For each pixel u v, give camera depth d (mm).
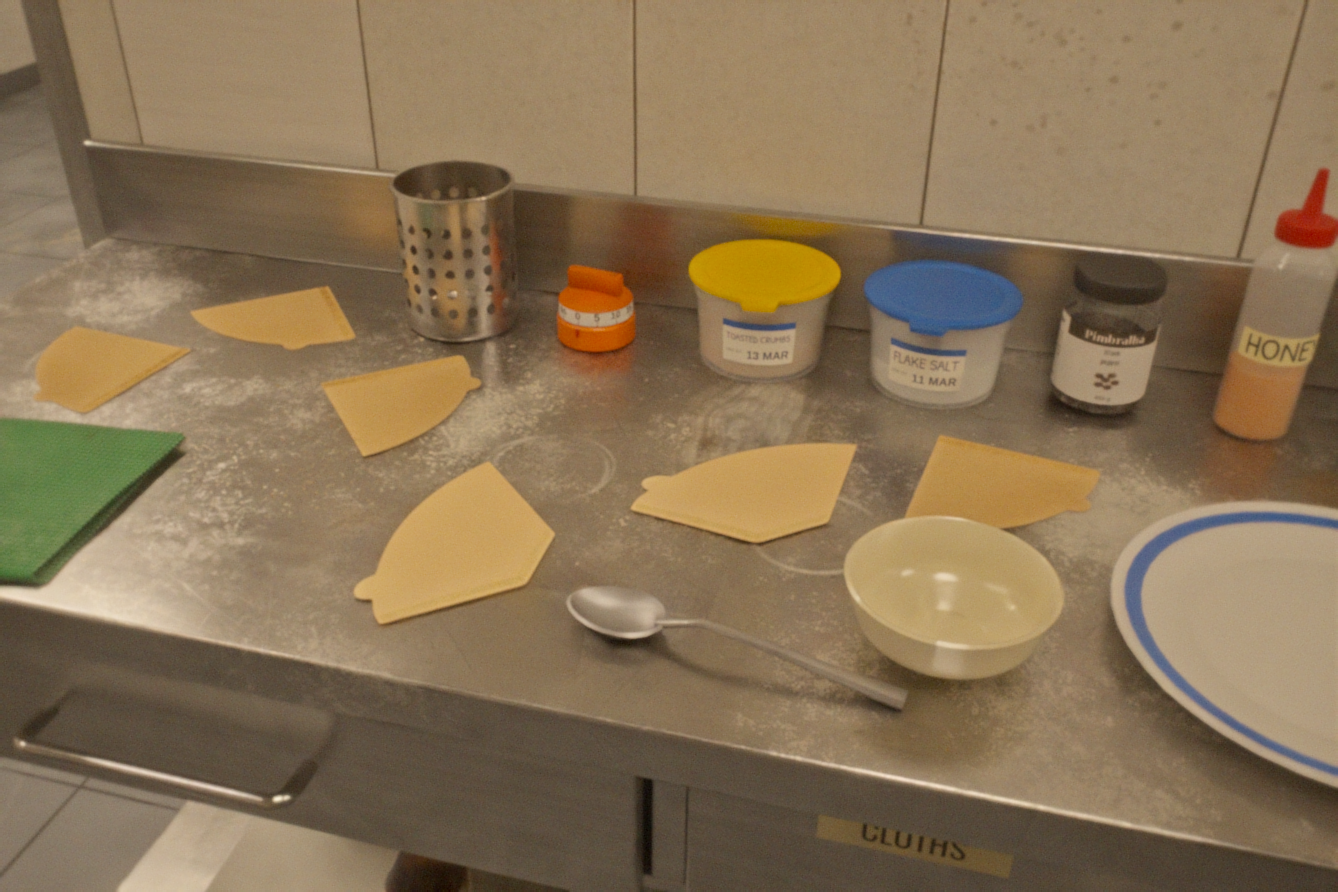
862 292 1073
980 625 738
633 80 1060
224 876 1397
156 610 753
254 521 835
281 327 1085
